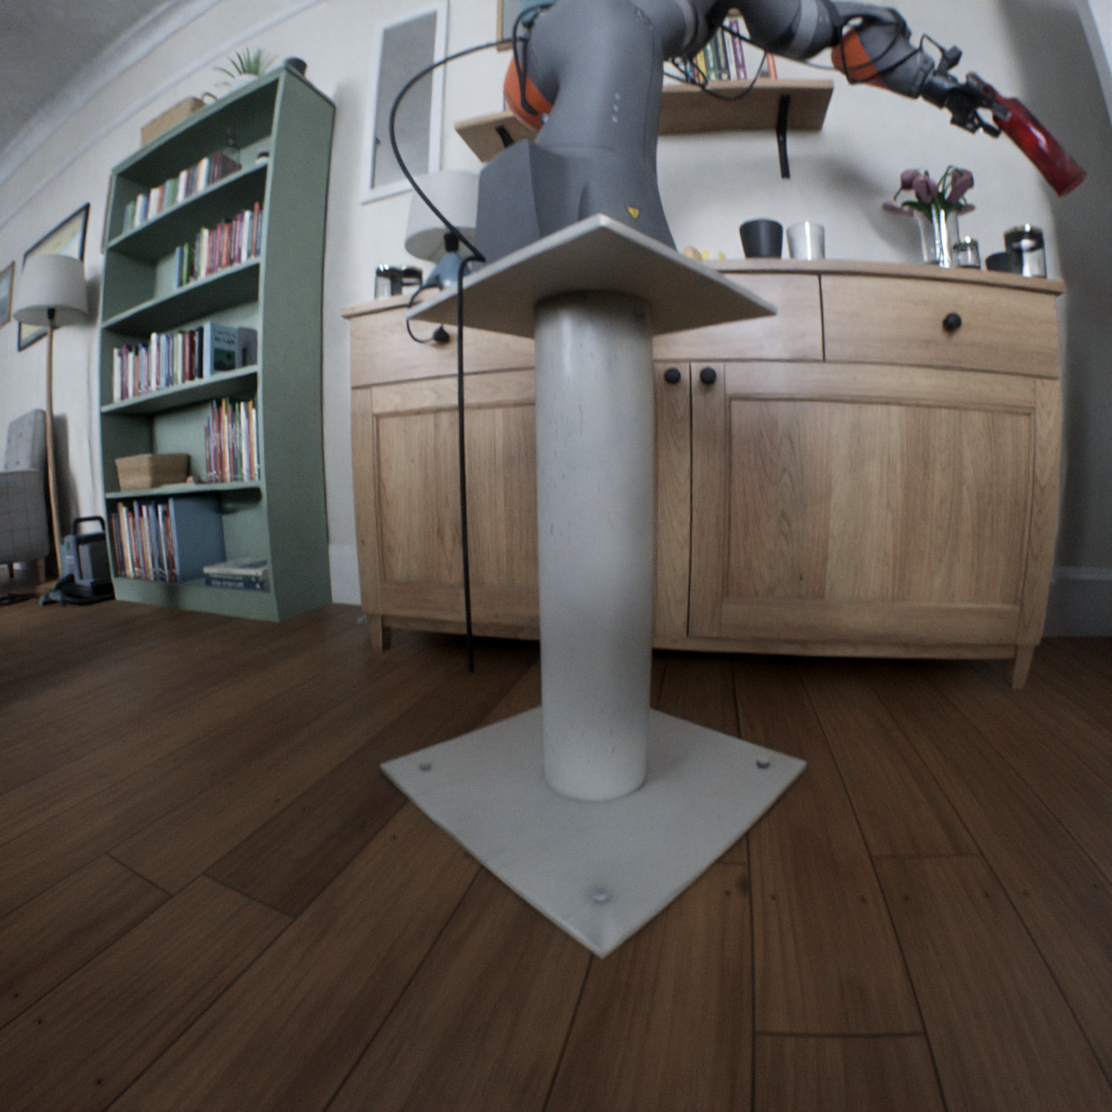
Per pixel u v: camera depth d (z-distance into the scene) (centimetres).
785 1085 26.1
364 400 113.0
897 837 51.8
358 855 54.1
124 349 161.5
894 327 81.1
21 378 228.7
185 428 181.4
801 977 35.8
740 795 62.8
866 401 85.3
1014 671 85.2
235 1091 24.5
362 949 40.6
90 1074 21.8
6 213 221.9
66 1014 25.9
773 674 105.8
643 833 56.8
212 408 149.3
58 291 167.3
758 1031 31.2
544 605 63.4
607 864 51.8
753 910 44.7
